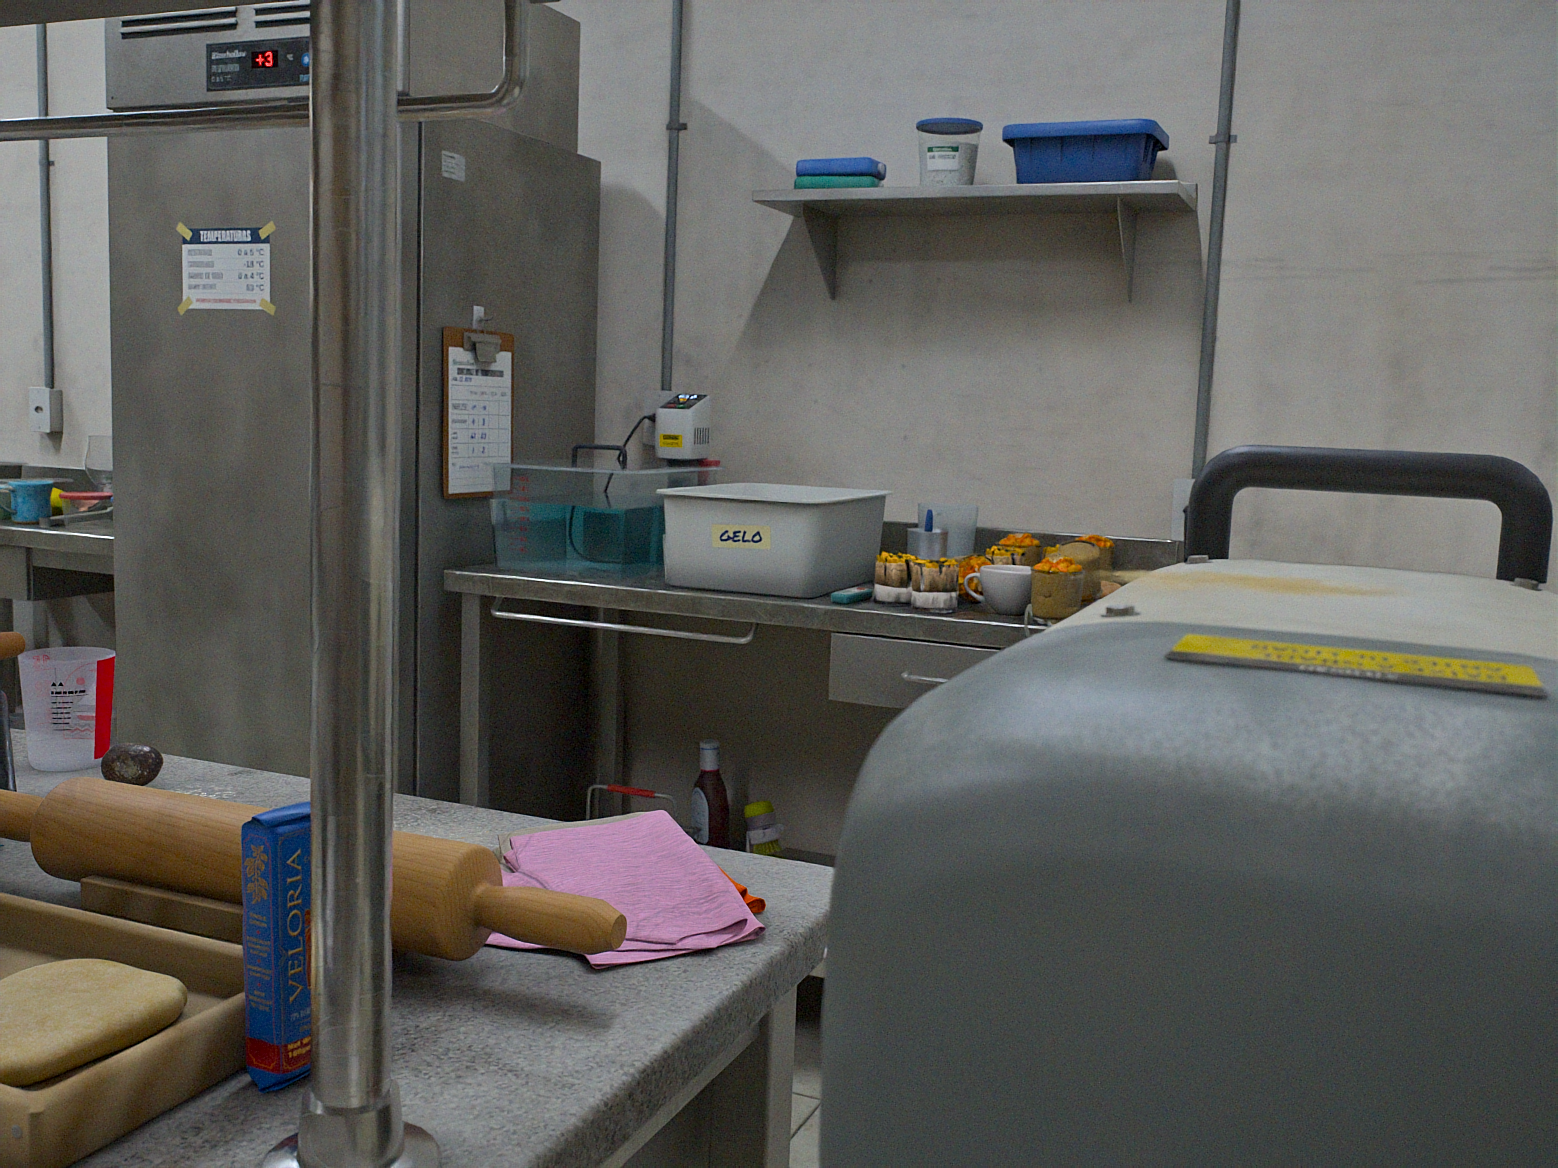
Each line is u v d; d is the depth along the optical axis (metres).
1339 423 2.643
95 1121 0.525
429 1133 0.541
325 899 0.496
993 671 0.315
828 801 3.115
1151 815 0.265
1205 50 2.670
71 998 0.603
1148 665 0.308
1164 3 2.690
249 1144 0.538
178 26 2.671
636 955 0.730
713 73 3.055
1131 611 0.404
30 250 3.871
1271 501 2.702
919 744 0.295
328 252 0.470
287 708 2.732
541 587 2.588
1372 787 0.255
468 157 2.688
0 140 0.668
